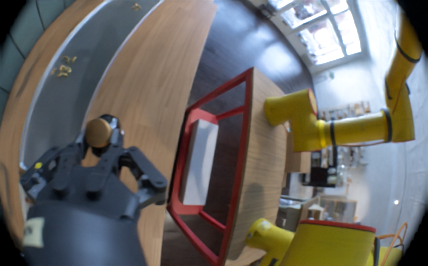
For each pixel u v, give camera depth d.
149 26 0.282
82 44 0.176
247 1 2.730
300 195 2.697
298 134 0.456
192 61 0.350
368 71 2.567
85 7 0.156
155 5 0.289
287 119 0.535
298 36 3.638
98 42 0.202
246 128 0.526
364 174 2.457
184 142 1.112
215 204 1.356
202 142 1.078
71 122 0.171
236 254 0.400
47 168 0.052
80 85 0.184
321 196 3.654
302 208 0.847
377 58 1.657
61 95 0.156
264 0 2.685
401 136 0.112
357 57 2.924
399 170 1.082
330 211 3.114
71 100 0.172
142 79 0.269
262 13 3.114
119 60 0.238
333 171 2.045
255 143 0.512
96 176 0.063
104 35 0.209
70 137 0.168
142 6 0.265
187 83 0.334
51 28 0.099
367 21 1.080
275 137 0.604
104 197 0.061
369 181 2.204
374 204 1.718
